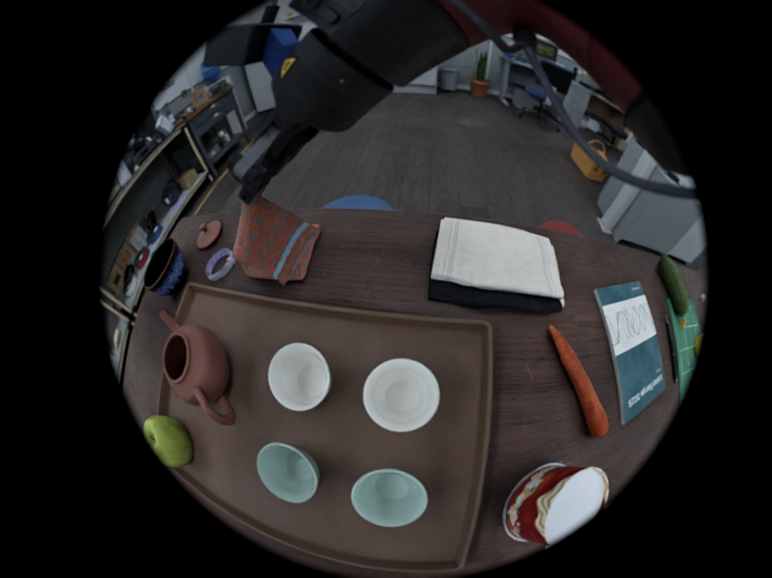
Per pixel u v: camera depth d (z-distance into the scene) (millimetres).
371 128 1947
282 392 188
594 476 97
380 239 319
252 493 142
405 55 82
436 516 146
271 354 236
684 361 180
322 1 52
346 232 327
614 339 227
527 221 1332
